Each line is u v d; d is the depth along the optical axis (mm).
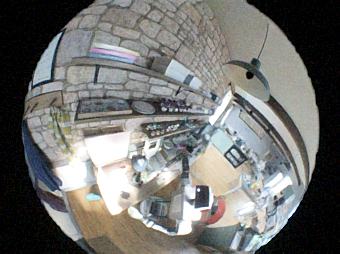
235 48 724
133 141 1127
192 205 471
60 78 169
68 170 486
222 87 1802
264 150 5180
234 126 7375
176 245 638
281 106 805
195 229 1016
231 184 2553
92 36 158
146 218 467
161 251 470
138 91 689
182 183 693
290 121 649
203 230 1003
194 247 601
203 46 661
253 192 1393
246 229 427
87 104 354
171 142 1508
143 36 355
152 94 814
